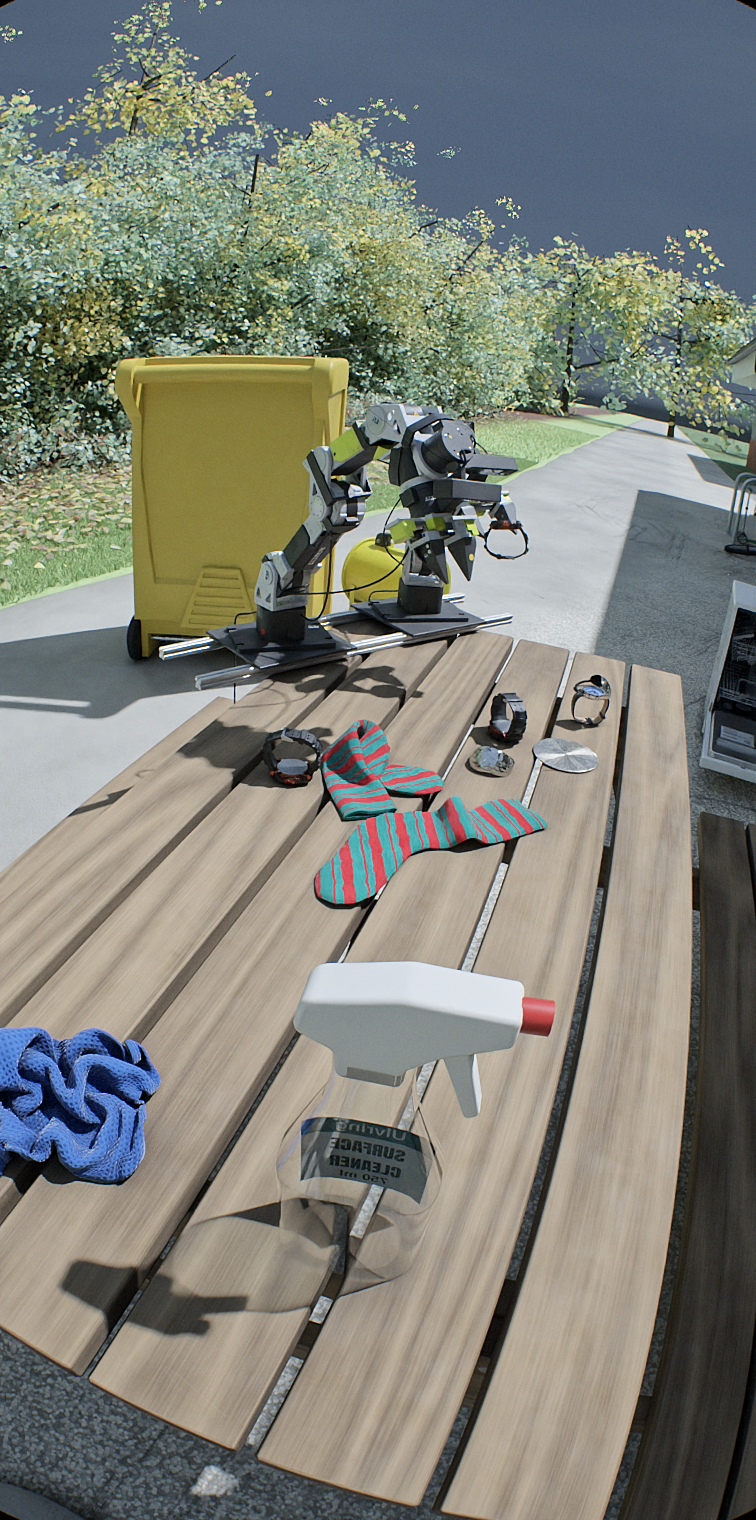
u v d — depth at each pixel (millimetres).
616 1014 679
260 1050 617
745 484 6934
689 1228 733
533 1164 529
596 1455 299
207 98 11611
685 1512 378
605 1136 553
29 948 685
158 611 2999
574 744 1160
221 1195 485
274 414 2600
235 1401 335
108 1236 436
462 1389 356
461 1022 310
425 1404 344
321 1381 357
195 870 826
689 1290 649
